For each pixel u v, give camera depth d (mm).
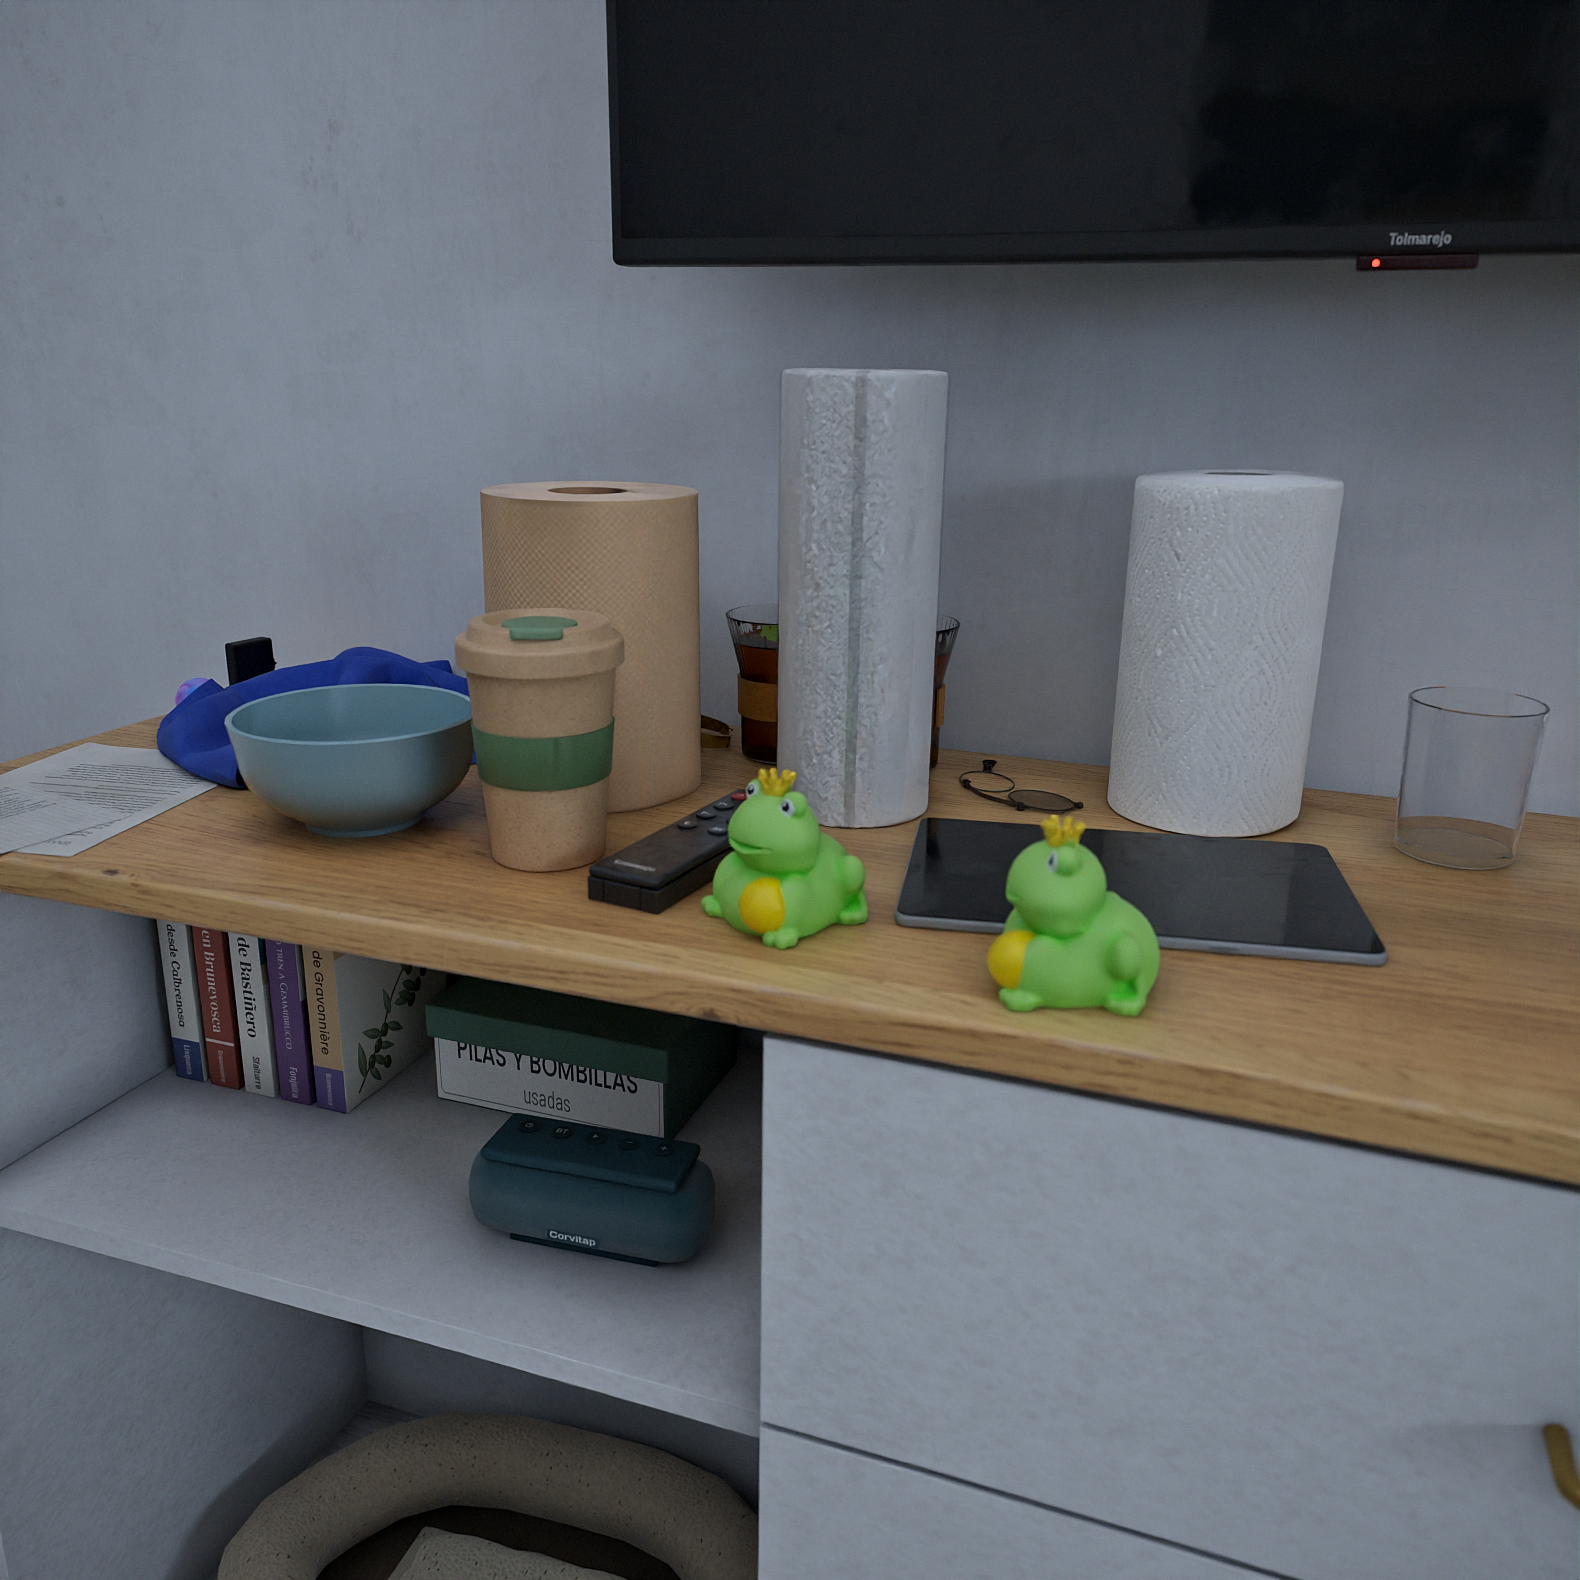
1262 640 825
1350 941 695
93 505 1295
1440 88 718
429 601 1199
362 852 817
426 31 1057
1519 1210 564
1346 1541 633
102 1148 1017
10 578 1355
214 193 1159
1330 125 739
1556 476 883
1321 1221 594
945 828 852
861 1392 705
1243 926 711
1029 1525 691
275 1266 889
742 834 698
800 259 854
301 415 1191
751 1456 1305
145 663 1328
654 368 1069
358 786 799
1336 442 920
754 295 1026
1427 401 896
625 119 866
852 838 854
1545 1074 585
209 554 1266
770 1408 728
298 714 902
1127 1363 646
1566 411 872
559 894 758
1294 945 689
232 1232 922
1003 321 971
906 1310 681
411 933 715
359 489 1191
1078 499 987
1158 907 734
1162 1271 627
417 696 921
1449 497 907
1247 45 742
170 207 1177
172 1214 941
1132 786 887
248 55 1114
